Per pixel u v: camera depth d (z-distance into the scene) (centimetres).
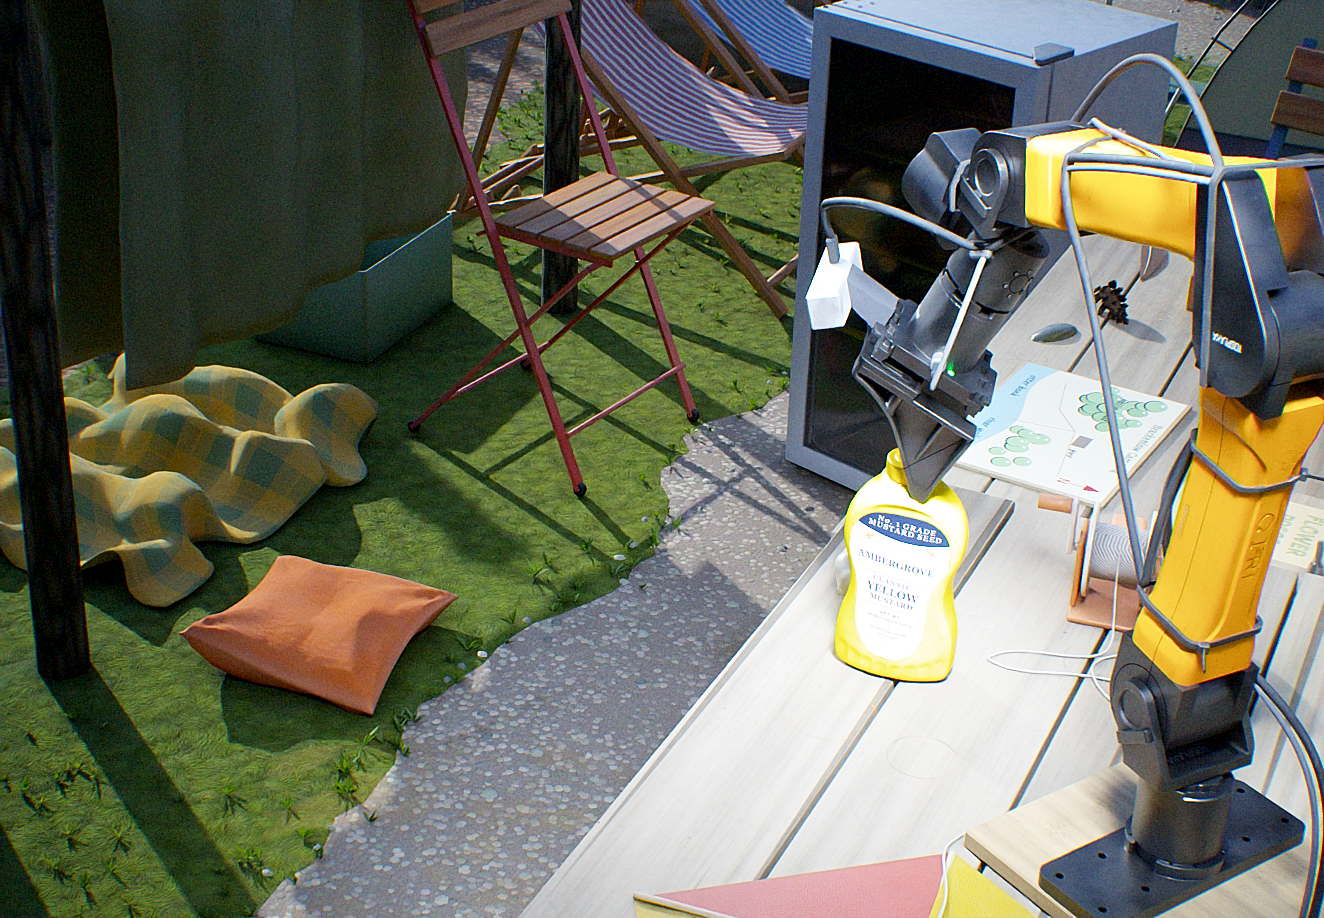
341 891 280.0
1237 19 723.1
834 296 145.0
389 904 278.0
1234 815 142.0
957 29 352.6
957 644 165.3
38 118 549.7
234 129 337.0
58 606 317.9
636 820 142.9
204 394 402.2
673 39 613.1
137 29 308.4
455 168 405.8
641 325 458.5
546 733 315.4
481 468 393.5
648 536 372.1
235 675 323.3
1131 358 249.4
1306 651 166.5
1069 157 130.6
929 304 146.9
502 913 277.2
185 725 313.5
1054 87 338.3
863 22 355.0
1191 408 236.5
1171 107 468.2
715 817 143.5
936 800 146.4
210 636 320.6
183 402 384.5
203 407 402.8
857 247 152.0
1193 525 127.8
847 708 156.4
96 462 381.6
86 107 324.5
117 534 361.2
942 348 146.6
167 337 328.9
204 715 316.1
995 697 158.6
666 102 486.8
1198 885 135.3
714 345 450.2
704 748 150.9
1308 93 460.4
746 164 456.6
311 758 307.2
